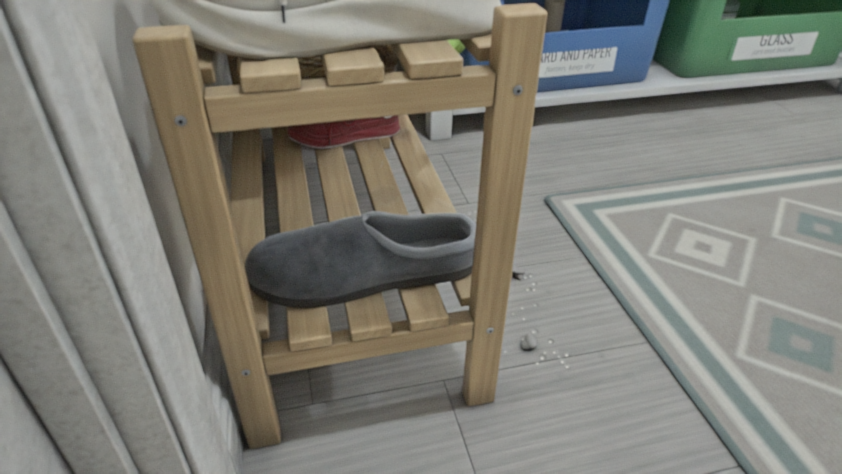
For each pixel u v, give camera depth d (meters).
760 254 0.894
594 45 1.178
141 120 0.450
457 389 0.692
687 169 1.108
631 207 0.994
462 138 1.202
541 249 0.908
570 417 0.662
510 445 0.632
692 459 0.621
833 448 0.627
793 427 0.648
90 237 0.308
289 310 0.583
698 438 0.641
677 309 0.796
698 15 1.202
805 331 0.765
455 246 0.591
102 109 0.308
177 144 0.407
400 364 0.722
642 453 0.626
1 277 0.295
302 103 0.413
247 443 0.632
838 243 0.918
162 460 0.425
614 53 1.200
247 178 0.783
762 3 1.542
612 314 0.795
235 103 0.401
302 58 0.998
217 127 0.408
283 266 0.571
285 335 0.759
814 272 0.861
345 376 0.706
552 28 1.321
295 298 0.577
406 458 0.619
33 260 0.307
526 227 0.954
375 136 0.873
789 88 1.424
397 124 0.882
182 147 0.409
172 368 0.395
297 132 0.840
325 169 0.804
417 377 0.706
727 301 0.810
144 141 0.450
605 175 1.088
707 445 0.634
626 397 0.684
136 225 0.337
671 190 1.039
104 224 0.312
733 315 0.788
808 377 0.704
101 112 0.307
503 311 0.588
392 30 0.436
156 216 0.456
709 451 0.629
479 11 0.448
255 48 0.409
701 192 1.034
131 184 0.342
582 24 1.487
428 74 0.422
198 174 0.424
